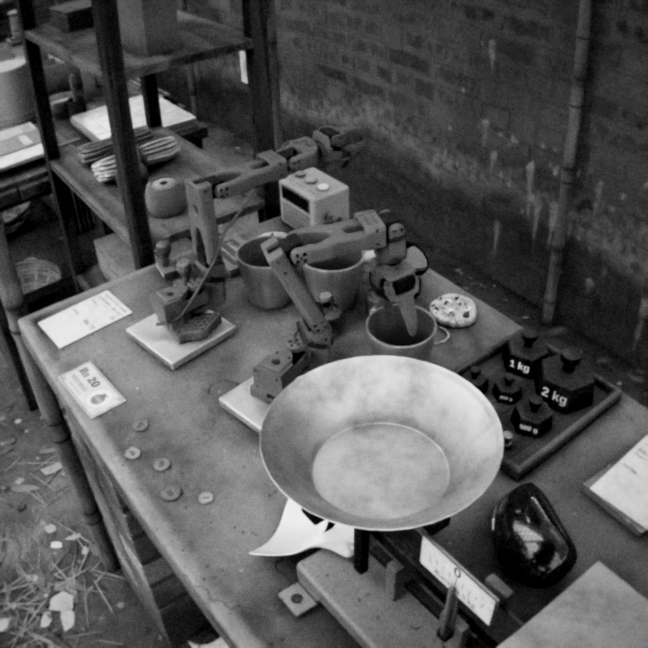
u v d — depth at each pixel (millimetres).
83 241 3215
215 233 1158
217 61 3999
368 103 3070
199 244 1209
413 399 778
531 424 1015
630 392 2318
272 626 809
